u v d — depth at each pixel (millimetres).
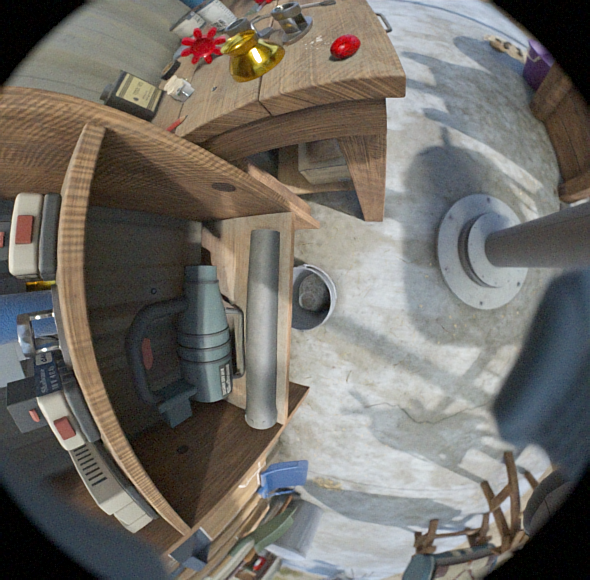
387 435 929
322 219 1000
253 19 152
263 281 388
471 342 723
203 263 535
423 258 810
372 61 111
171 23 177
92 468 114
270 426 420
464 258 648
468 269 643
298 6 83
